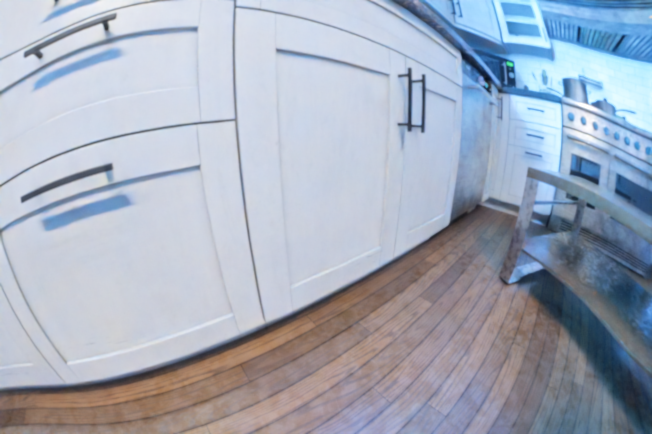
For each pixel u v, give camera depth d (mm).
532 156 1049
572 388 188
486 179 1222
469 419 287
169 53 231
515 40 932
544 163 989
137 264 295
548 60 885
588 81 560
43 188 147
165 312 342
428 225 813
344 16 355
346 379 439
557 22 449
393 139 545
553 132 863
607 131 417
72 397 224
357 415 355
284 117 372
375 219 607
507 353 412
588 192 308
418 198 720
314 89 386
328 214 500
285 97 360
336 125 441
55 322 201
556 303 505
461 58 679
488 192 1340
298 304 520
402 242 722
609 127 400
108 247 260
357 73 429
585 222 750
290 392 412
